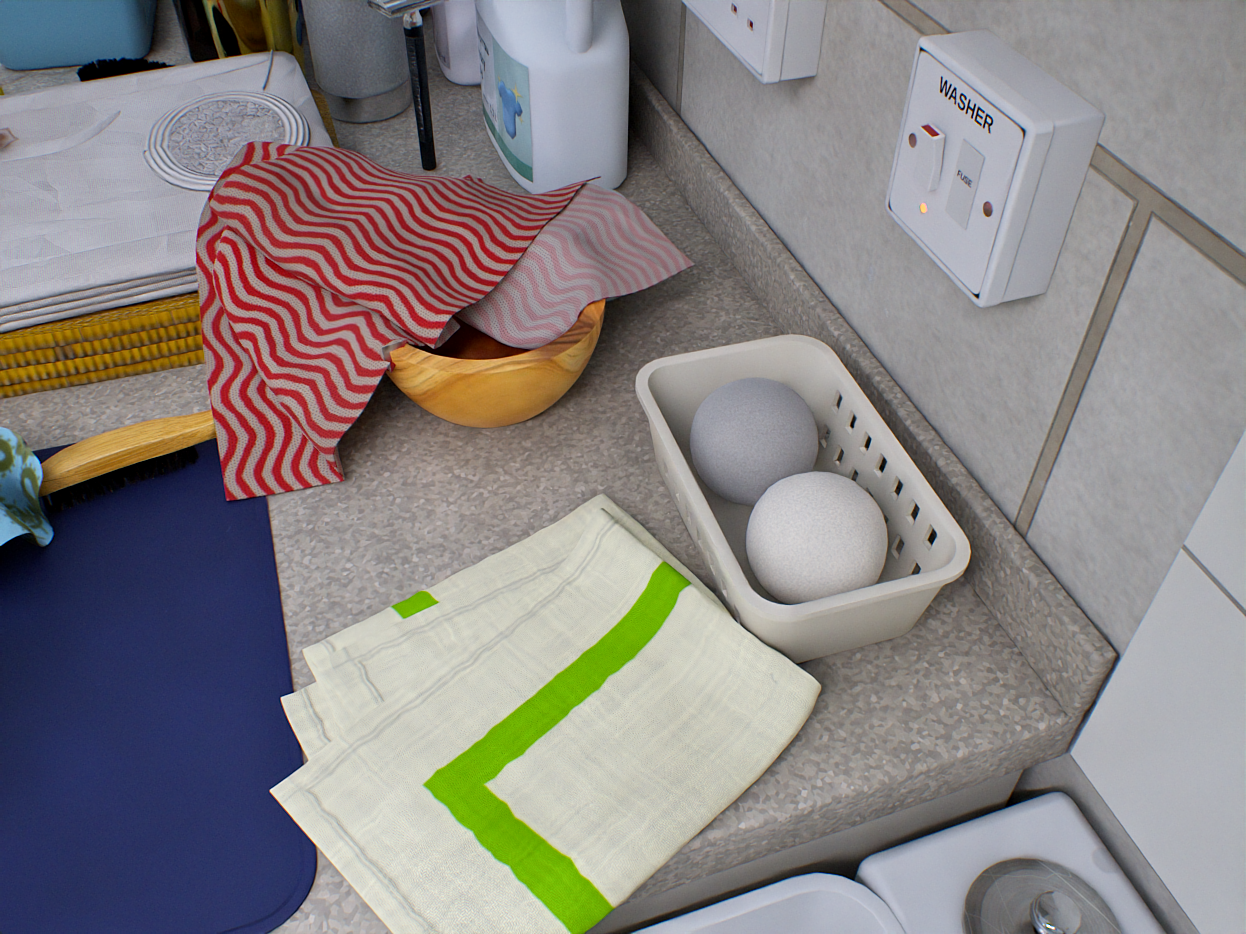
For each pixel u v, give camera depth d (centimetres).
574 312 63.8
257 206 63.9
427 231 66.7
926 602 52.3
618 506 59.5
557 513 60.7
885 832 54.9
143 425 61.1
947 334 56.9
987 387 54.6
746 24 63.1
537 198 72.7
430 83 97.1
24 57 96.6
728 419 56.7
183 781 48.8
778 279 71.1
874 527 52.2
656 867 45.8
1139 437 45.3
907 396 62.1
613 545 56.3
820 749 50.5
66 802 48.0
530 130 79.8
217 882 45.6
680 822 46.5
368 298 61.9
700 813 46.9
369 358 60.9
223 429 61.8
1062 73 44.8
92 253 65.5
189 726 50.8
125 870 45.9
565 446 64.5
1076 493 49.9
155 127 75.6
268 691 52.2
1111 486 47.6
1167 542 45.1
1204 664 43.8
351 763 49.1
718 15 66.5
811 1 60.4
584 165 81.7
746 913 49.4
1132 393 45.1
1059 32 44.5
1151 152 41.3
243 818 47.6
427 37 103.8
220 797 48.3
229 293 63.9
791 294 69.7
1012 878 49.7
